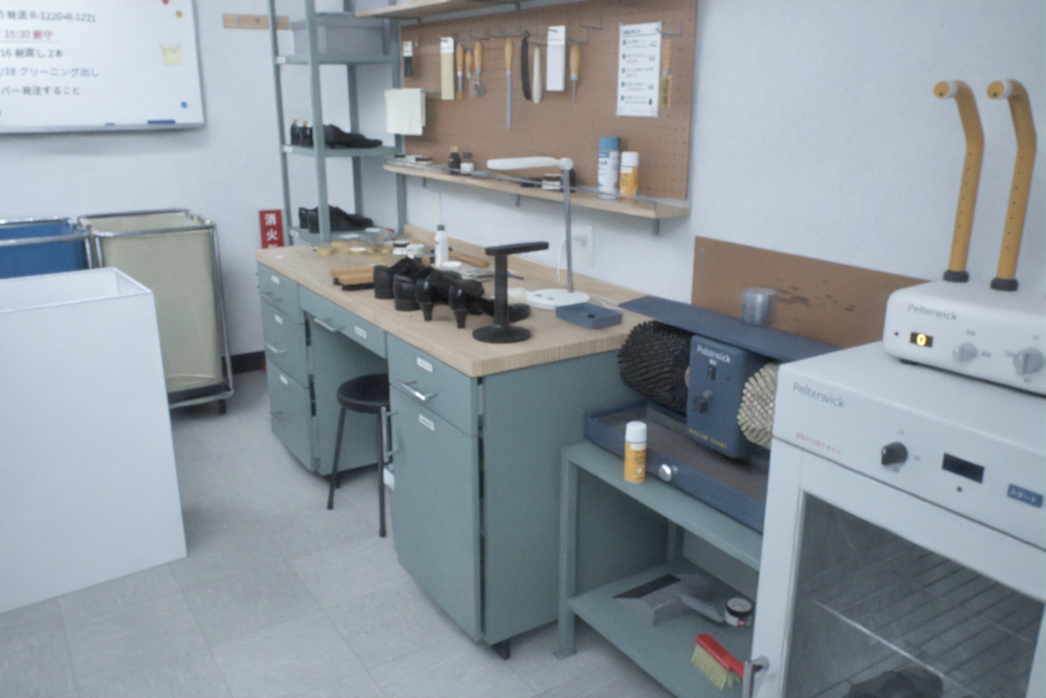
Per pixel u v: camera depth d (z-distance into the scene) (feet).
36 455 7.805
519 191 8.575
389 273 8.044
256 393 13.683
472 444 6.510
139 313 8.051
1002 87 3.934
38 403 7.713
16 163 12.182
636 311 6.566
